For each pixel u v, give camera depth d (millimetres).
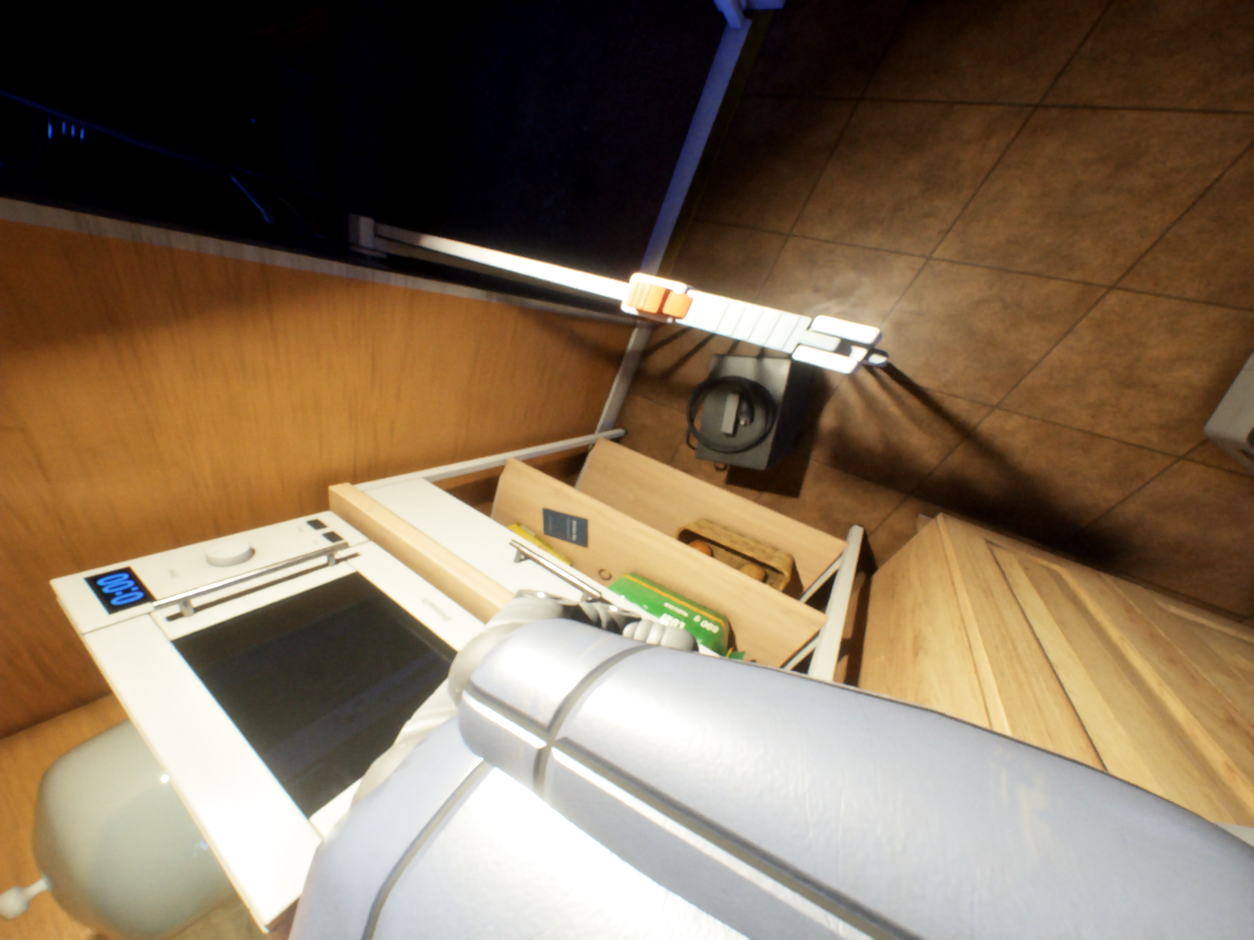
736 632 765
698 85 947
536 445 1116
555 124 1148
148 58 1004
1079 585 690
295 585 502
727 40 885
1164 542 802
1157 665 508
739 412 814
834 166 870
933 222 820
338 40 1446
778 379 786
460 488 978
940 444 935
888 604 778
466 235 1438
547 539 956
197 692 370
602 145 1101
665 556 793
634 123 1043
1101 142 685
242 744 343
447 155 1368
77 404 424
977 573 632
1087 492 835
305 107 1644
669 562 792
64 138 1160
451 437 856
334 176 1690
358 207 1677
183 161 1318
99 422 444
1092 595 662
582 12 1021
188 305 443
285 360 543
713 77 919
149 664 382
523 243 1329
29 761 540
